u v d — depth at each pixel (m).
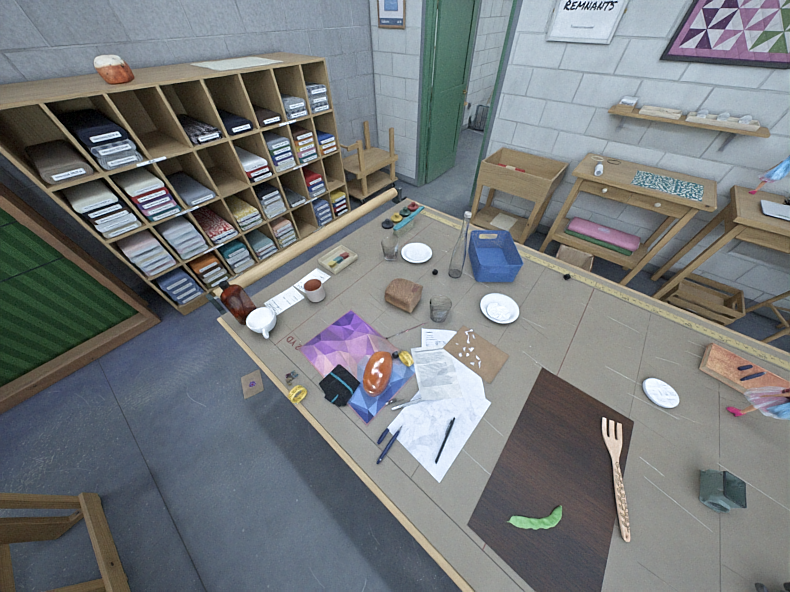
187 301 2.160
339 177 2.849
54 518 1.257
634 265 2.198
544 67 2.143
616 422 0.814
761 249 1.971
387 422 0.817
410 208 1.635
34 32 1.413
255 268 1.187
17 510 1.364
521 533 0.644
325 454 1.528
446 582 1.189
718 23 1.537
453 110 3.470
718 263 2.173
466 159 4.394
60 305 1.746
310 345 1.000
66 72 1.546
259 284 2.455
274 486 1.428
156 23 1.715
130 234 1.667
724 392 0.876
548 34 2.002
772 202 1.667
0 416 1.675
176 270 2.071
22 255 1.523
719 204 1.972
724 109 1.707
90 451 1.542
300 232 2.812
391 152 3.292
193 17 1.826
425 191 3.654
